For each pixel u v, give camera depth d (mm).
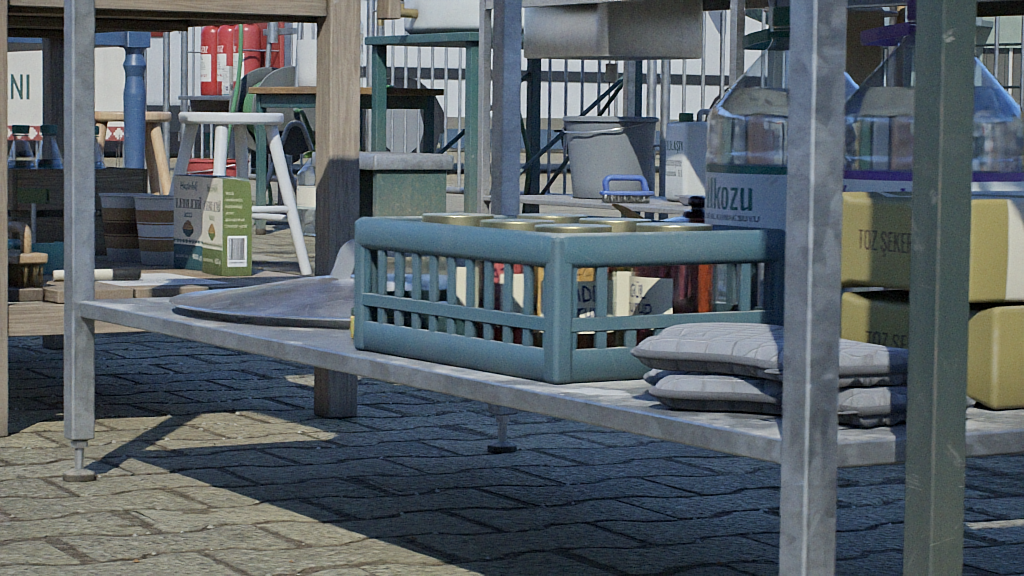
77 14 2974
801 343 1751
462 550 2570
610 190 7523
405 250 2329
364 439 3436
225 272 3786
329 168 3639
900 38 2413
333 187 3643
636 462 3243
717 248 2203
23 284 3478
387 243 2354
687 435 1893
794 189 1753
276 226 9863
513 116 3292
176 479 3041
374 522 2740
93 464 3160
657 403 1998
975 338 1979
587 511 2832
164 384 4096
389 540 2623
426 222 2307
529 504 2894
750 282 2231
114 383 4107
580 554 2560
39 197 4033
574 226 2193
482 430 3551
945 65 1676
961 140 1687
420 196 8127
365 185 8470
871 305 2081
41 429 3500
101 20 4038
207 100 10348
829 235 1748
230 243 3787
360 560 2503
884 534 2701
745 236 2220
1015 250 1973
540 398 2078
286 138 9437
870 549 2610
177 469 3135
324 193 3655
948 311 1691
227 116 6787
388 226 2351
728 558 2542
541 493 2962
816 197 1740
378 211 8051
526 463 3219
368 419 3665
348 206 3657
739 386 1928
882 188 2285
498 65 3289
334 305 2701
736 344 1942
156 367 4373
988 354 1967
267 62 9634
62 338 4677
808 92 1737
